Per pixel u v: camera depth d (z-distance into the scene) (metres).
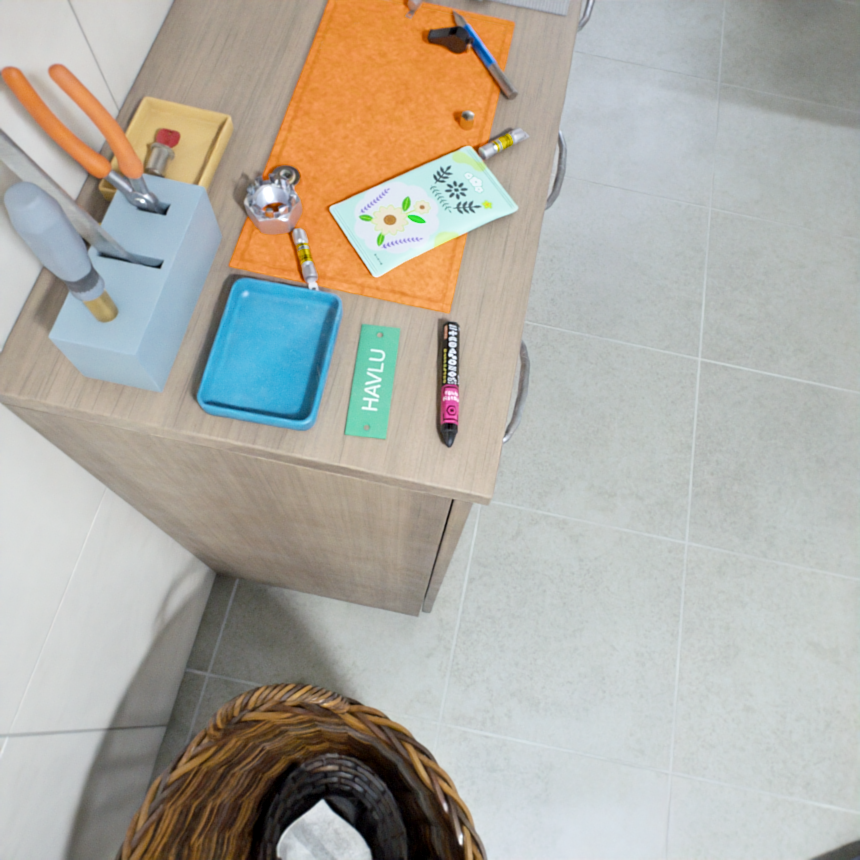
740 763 1.395
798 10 2.207
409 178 0.717
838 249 1.878
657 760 1.385
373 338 0.663
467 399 0.649
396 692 1.394
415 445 0.629
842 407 1.705
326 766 1.325
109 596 0.969
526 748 1.375
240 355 0.644
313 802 1.208
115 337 0.566
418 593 1.169
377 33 0.804
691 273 1.813
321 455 0.619
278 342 0.652
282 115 0.753
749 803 1.370
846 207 1.933
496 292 0.694
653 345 1.727
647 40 2.108
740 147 1.982
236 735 0.941
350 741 1.216
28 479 0.720
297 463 0.634
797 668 1.471
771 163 1.969
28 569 0.755
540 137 0.770
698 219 1.878
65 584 0.841
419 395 0.647
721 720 1.422
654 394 1.678
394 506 0.703
